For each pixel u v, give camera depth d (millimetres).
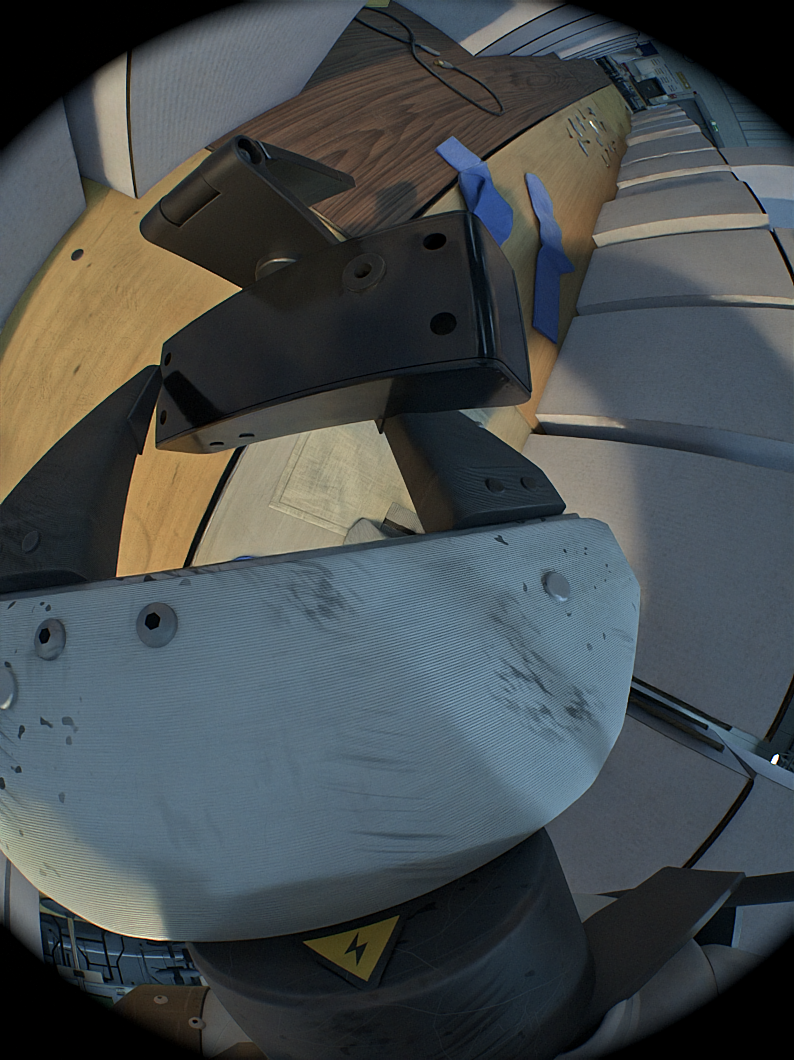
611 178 468
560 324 443
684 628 220
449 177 258
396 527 358
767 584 167
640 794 171
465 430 81
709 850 100
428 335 50
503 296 53
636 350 341
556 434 464
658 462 291
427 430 77
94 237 108
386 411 79
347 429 299
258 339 64
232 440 95
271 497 277
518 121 262
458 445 75
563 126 316
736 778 116
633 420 324
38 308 104
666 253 316
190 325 73
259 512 274
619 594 57
